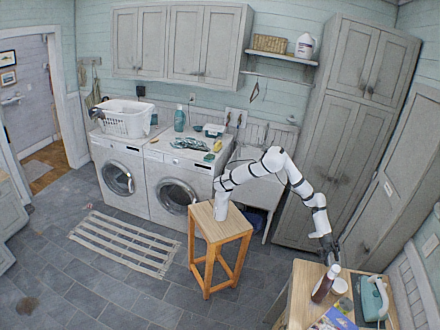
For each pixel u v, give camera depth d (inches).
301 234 82.07
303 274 40.51
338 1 59.08
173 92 93.60
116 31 72.53
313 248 84.06
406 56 43.79
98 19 84.14
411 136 35.88
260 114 88.03
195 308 63.94
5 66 89.78
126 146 76.50
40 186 101.28
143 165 79.06
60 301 55.23
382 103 51.95
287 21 67.85
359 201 69.59
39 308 50.50
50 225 81.34
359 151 60.80
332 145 62.60
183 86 91.01
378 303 31.37
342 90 54.03
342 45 48.39
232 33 63.80
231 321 61.29
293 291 37.08
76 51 95.64
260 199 78.83
